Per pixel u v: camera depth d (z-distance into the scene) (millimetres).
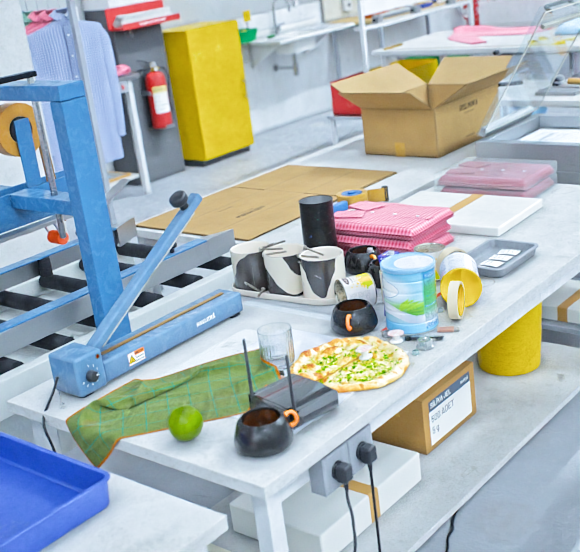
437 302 2543
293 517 2577
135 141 7373
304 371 2213
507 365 3378
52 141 4829
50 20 4806
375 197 3487
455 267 2479
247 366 2050
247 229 3358
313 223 2845
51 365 2270
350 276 2806
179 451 1963
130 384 2291
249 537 2675
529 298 2546
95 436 2085
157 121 7684
